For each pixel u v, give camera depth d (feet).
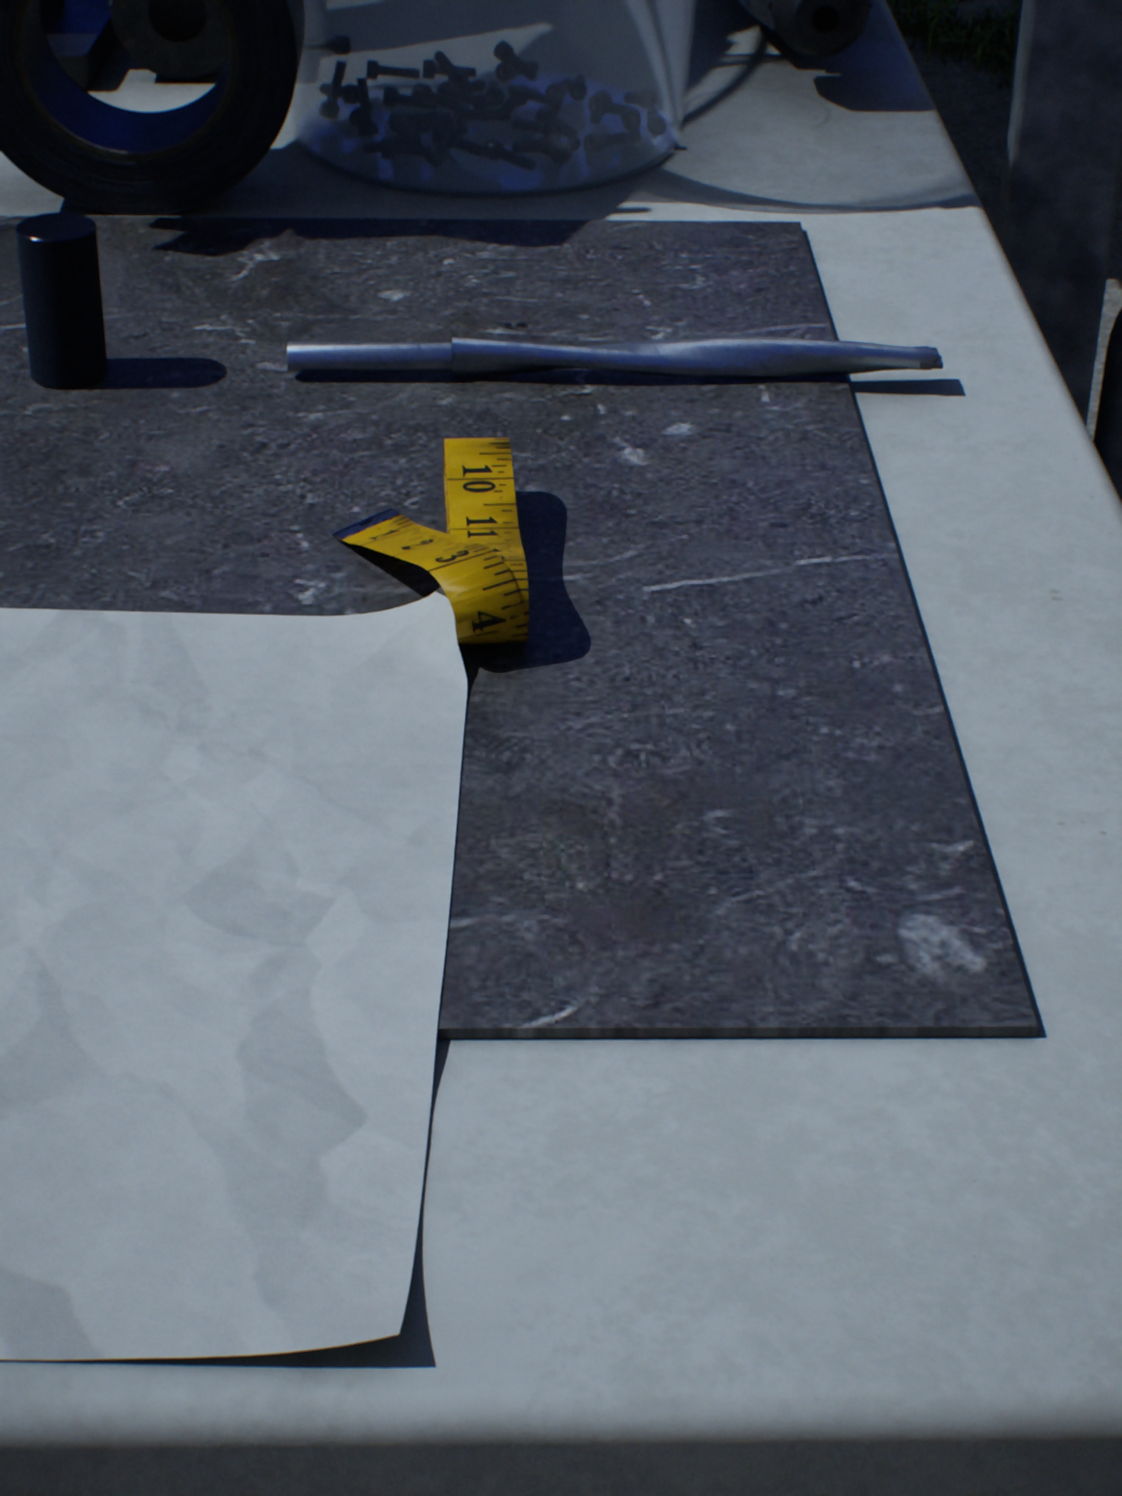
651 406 2.727
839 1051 1.827
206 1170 1.704
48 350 2.712
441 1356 1.568
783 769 2.122
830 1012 1.847
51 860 1.988
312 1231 1.657
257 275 3.019
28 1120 1.742
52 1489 1.552
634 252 3.104
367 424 2.676
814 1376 1.560
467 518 2.374
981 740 2.187
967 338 2.926
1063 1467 1.567
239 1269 1.626
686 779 2.106
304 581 2.383
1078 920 1.967
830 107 3.620
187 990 1.851
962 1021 1.841
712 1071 1.805
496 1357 1.569
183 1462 1.543
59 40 3.646
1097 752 2.174
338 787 2.083
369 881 1.972
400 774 2.101
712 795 2.087
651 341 2.779
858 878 1.990
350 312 2.929
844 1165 1.723
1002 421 2.737
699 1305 1.609
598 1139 1.741
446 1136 1.741
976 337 2.929
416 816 2.049
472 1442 1.542
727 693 2.224
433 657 2.256
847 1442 1.550
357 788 2.082
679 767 2.122
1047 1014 1.867
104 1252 1.636
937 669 2.288
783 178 3.368
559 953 1.901
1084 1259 1.651
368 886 1.966
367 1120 1.750
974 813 2.071
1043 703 2.241
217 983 1.858
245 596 2.356
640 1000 1.855
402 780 2.094
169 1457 1.540
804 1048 1.829
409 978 1.868
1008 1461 1.562
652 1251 1.650
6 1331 1.576
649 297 2.984
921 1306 1.612
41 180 3.180
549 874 1.987
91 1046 1.799
